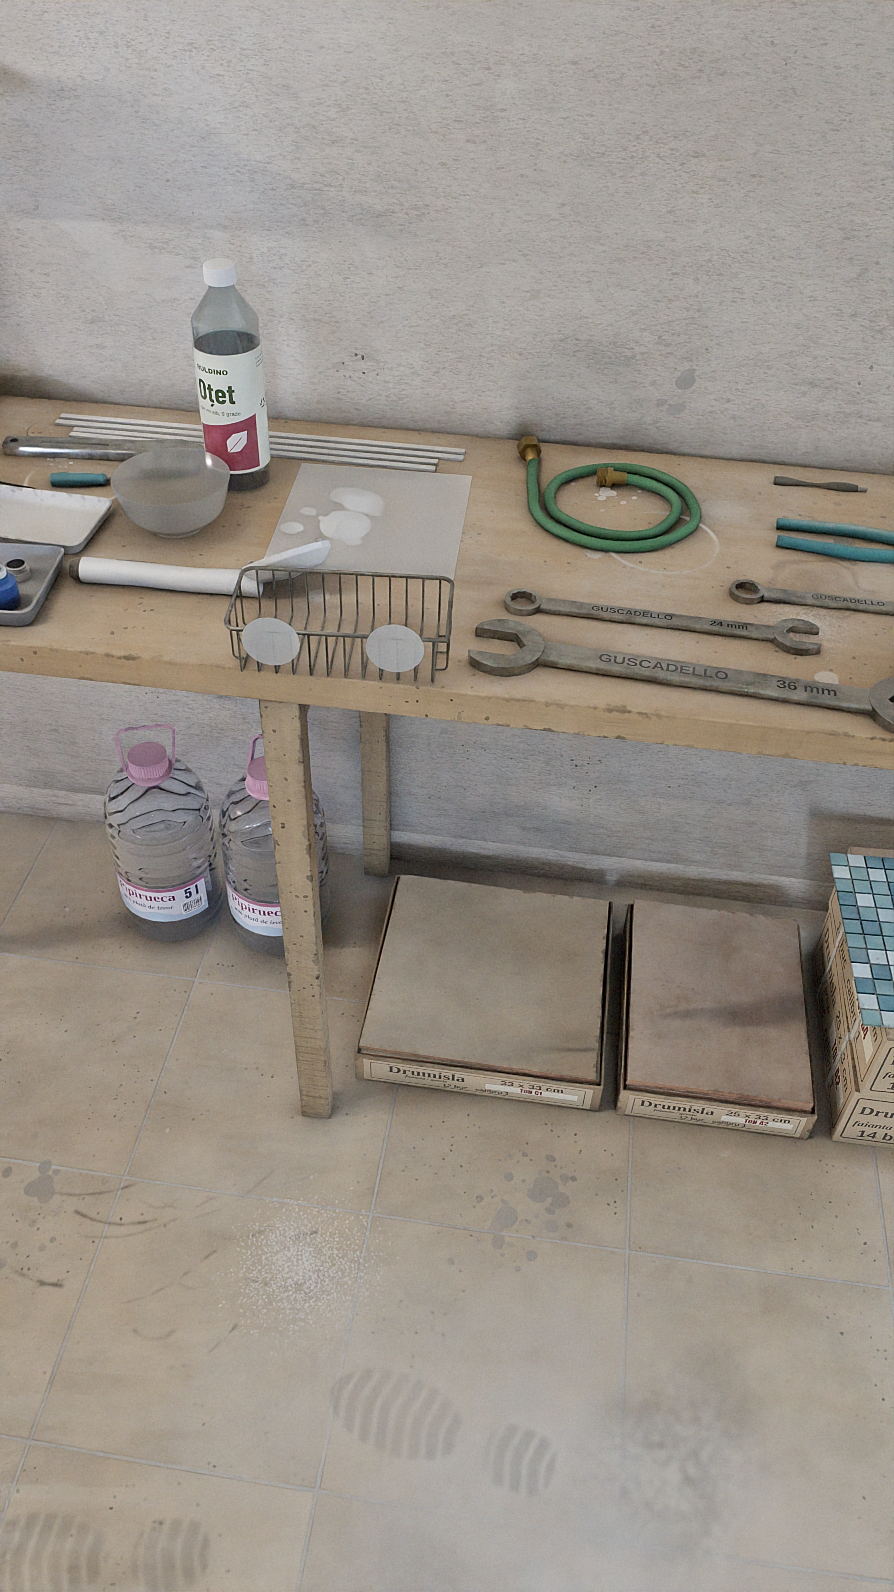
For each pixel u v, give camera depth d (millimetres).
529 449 1393
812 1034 1771
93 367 1471
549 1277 1493
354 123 1240
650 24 1142
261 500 1328
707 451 1434
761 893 1939
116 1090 1671
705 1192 1582
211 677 1120
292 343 1415
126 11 1197
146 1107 1653
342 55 1198
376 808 1869
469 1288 1480
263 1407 1372
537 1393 1391
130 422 1448
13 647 1129
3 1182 1566
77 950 1850
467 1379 1401
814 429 1396
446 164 1255
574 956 1780
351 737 1832
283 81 1222
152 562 1232
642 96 1185
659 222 1265
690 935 1803
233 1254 1504
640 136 1211
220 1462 1328
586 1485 1321
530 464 1378
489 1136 1635
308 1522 1287
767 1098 1601
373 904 1935
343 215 1306
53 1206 1544
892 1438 1363
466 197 1275
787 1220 1556
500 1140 1631
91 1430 1348
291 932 1376
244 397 1262
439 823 1933
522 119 1215
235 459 1307
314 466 1386
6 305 1431
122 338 1440
